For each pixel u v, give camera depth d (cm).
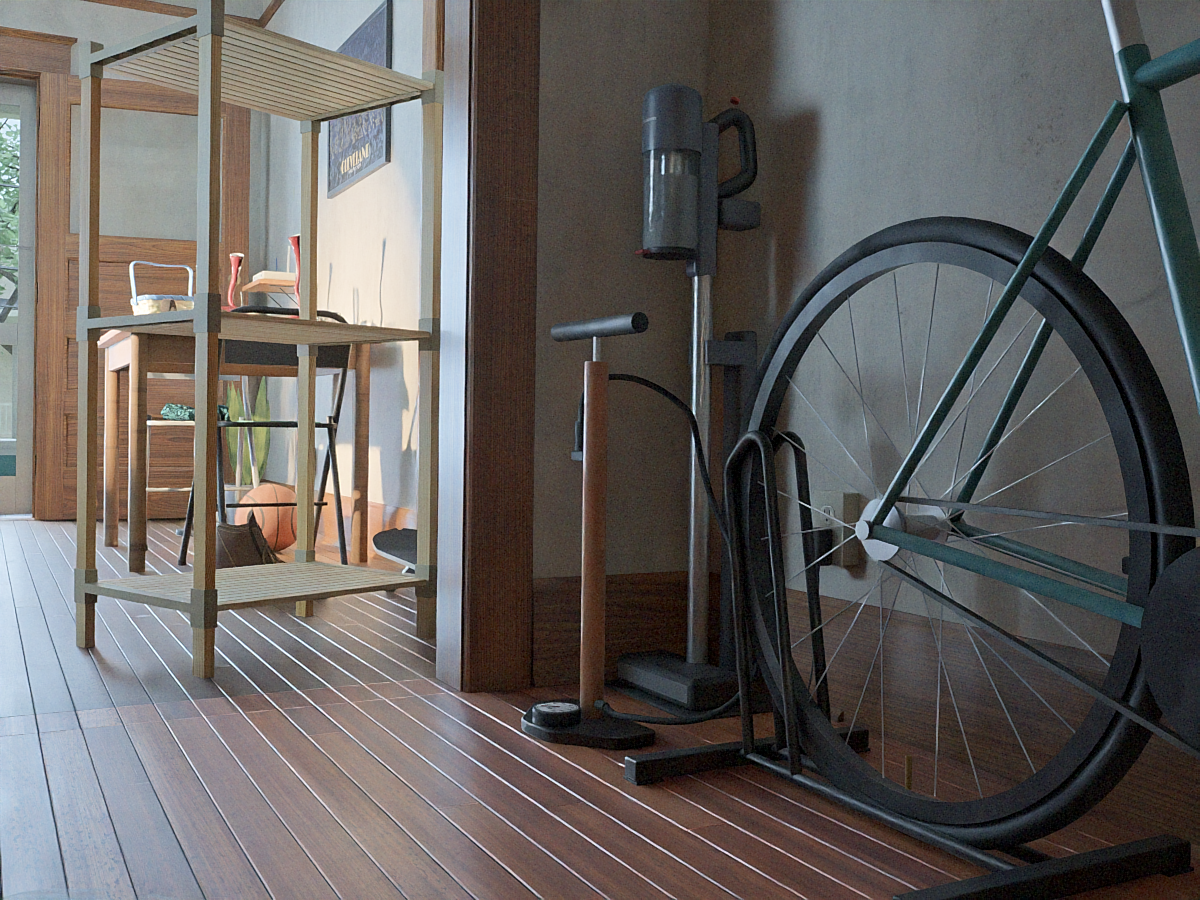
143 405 352.6
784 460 198.9
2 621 262.0
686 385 219.6
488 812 137.0
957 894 106.9
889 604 175.7
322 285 468.8
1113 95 141.6
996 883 109.6
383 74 237.2
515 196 200.7
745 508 157.3
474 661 198.4
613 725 170.8
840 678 182.9
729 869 120.2
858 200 182.7
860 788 136.5
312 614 275.6
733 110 199.4
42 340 521.9
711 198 196.6
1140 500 103.8
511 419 200.9
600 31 210.0
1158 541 102.4
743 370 198.7
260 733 170.8
